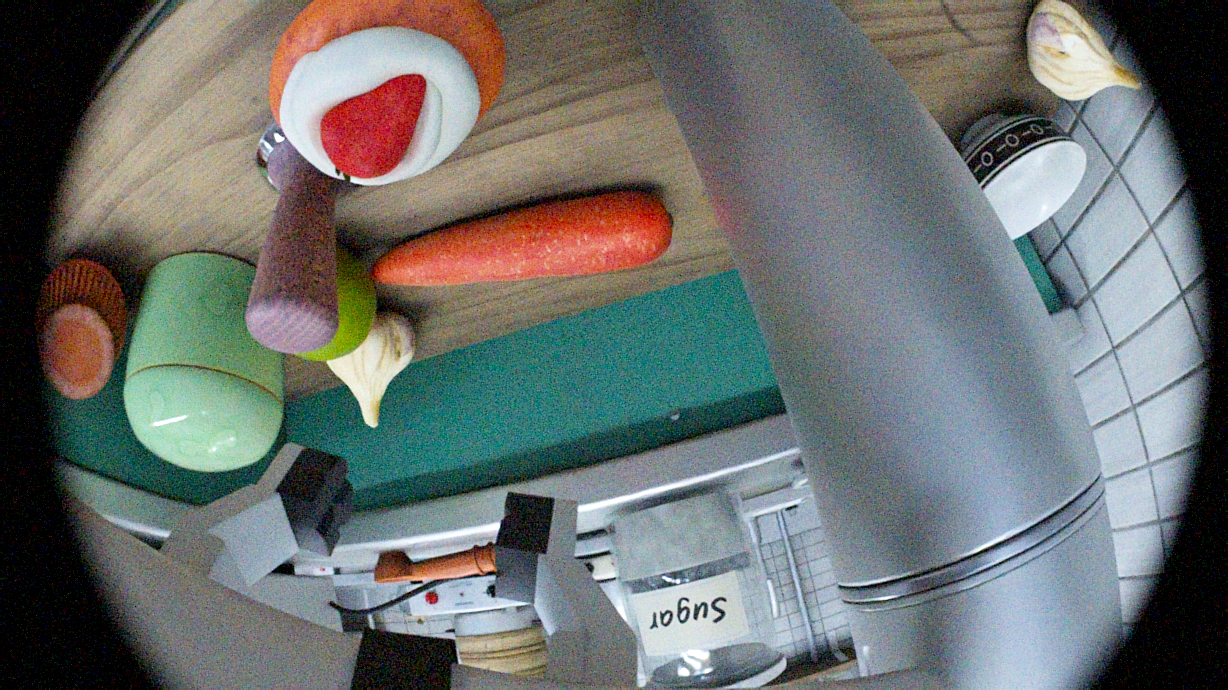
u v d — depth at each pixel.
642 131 0.240
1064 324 0.303
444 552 0.432
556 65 0.195
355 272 0.237
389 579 0.359
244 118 0.164
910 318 0.092
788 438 0.319
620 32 0.186
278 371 0.253
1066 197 0.264
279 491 0.087
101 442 0.195
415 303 0.327
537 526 0.096
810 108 0.114
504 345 0.396
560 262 0.259
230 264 0.230
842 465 0.101
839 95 0.112
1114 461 0.282
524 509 0.099
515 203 0.267
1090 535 0.067
